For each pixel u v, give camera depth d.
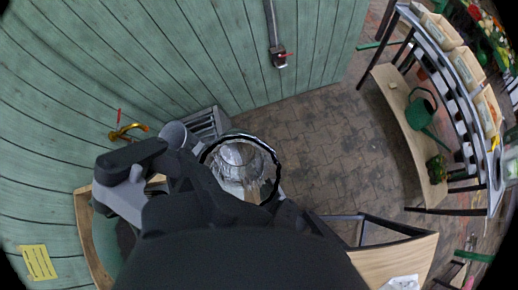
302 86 1.278
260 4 0.567
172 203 0.055
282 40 0.791
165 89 0.882
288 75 1.099
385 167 1.059
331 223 1.034
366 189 1.050
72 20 0.276
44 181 0.238
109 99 0.691
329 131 1.254
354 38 0.848
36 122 0.243
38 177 0.215
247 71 0.960
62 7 0.197
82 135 0.478
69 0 0.199
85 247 0.286
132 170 0.057
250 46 0.783
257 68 0.957
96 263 0.288
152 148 0.081
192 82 0.909
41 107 0.270
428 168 0.709
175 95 0.962
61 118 0.374
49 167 0.277
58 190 0.290
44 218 0.182
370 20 1.545
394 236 0.850
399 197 0.949
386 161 1.071
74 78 0.454
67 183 0.342
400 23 1.452
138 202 0.051
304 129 1.302
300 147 1.265
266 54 0.866
